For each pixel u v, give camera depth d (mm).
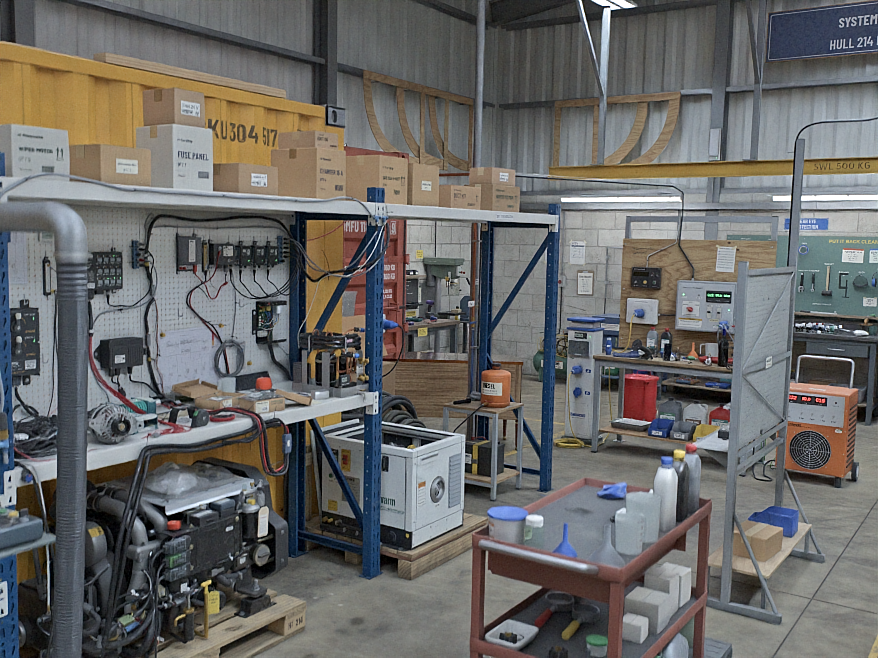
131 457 3499
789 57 10058
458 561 5134
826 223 9955
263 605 4077
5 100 3715
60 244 2061
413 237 10740
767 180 10444
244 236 4725
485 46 12110
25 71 3759
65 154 3204
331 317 5492
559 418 9277
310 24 9265
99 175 3342
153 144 3692
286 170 4421
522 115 12131
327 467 5163
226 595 4233
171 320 4368
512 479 6898
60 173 3151
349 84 9871
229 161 4758
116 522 3726
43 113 3877
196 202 3672
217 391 4422
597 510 3201
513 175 5925
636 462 7505
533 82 12035
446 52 11401
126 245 4123
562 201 11124
